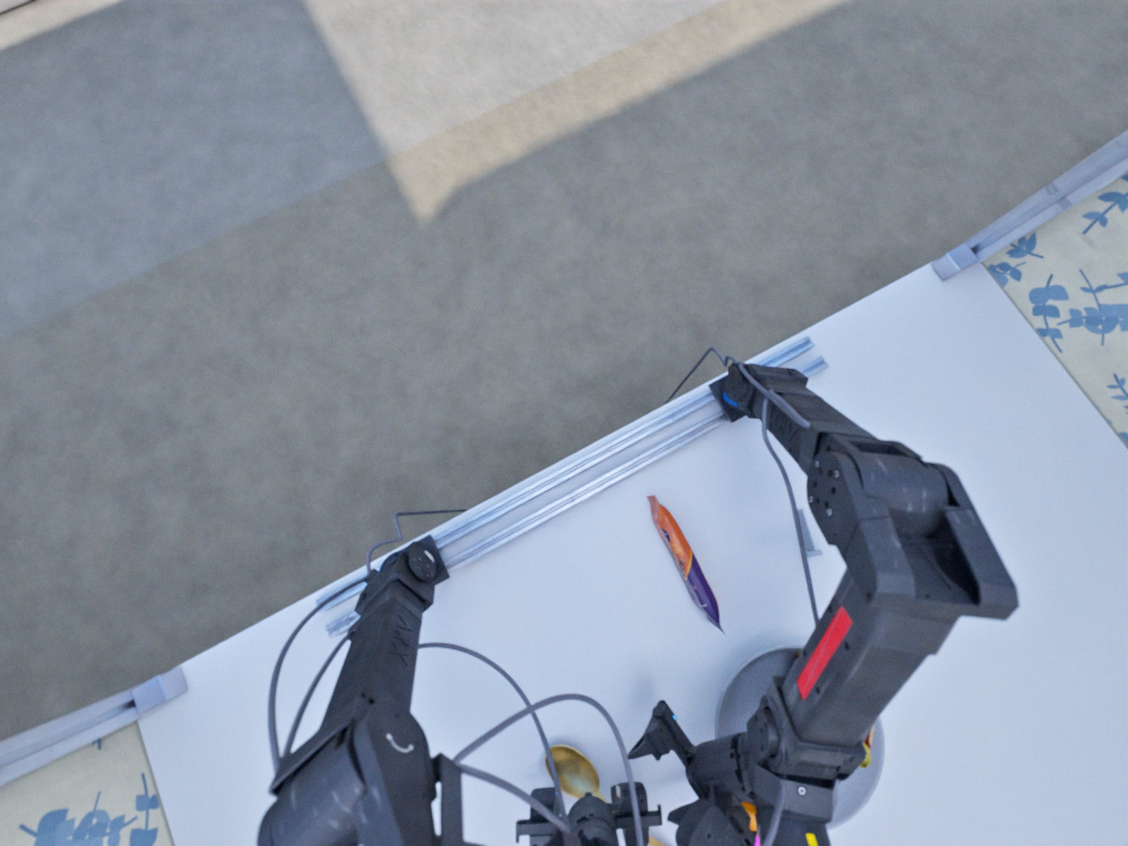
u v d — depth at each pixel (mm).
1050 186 600
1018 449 700
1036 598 656
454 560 654
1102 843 595
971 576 301
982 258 721
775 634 649
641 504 687
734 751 472
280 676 643
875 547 284
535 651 647
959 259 726
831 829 601
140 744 624
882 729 582
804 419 423
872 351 734
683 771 615
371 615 454
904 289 755
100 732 556
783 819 403
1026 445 701
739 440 706
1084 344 685
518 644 649
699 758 496
